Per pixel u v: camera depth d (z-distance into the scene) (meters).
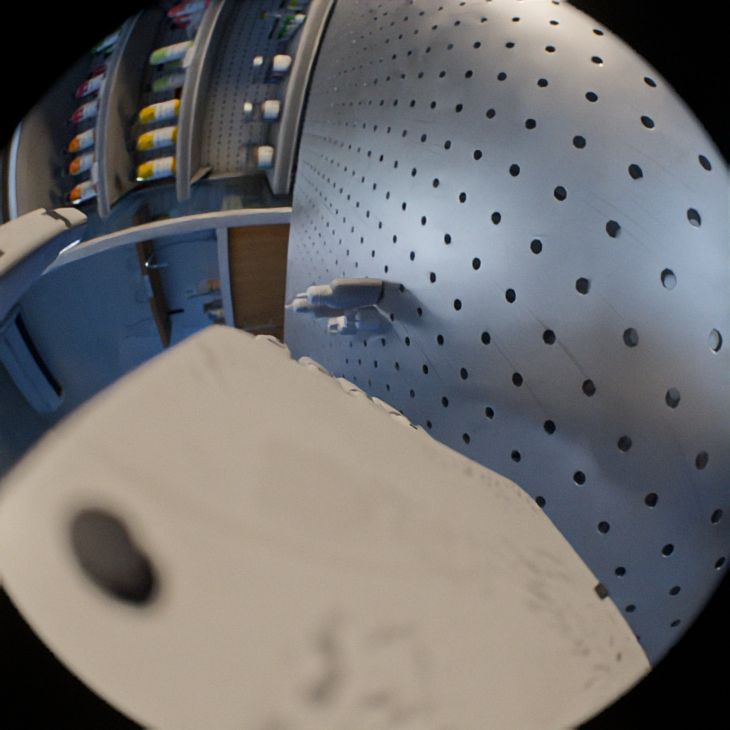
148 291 1.065
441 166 0.128
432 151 0.130
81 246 0.399
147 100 0.440
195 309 1.439
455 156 0.116
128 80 0.255
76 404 1.452
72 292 0.940
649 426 0.056
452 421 0.160
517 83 0.062
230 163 0.835
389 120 0.158
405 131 0.148
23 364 0.799
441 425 0.170
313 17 0.258
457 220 0.129
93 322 1.144
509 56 0.054
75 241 0.052
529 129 0.074
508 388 0.118
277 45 0.476
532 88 0.058
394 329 0.208
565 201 0.072
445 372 0.161
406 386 0.203
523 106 0.068
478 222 0.117
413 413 0.199
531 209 0.088
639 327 0.058
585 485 0.080
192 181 0.644
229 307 0.918
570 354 0.086
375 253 0.217
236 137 0.758
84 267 0.902
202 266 1.269
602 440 0.074
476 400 0.139
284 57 0.372
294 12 0.297
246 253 0.814
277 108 0.494
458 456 0.055
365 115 0.186
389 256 0.198
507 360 0.117
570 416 0.088
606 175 0.052
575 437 0.086
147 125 0.532
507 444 0.121
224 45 0.391
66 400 1.372
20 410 0.982
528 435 0.109
